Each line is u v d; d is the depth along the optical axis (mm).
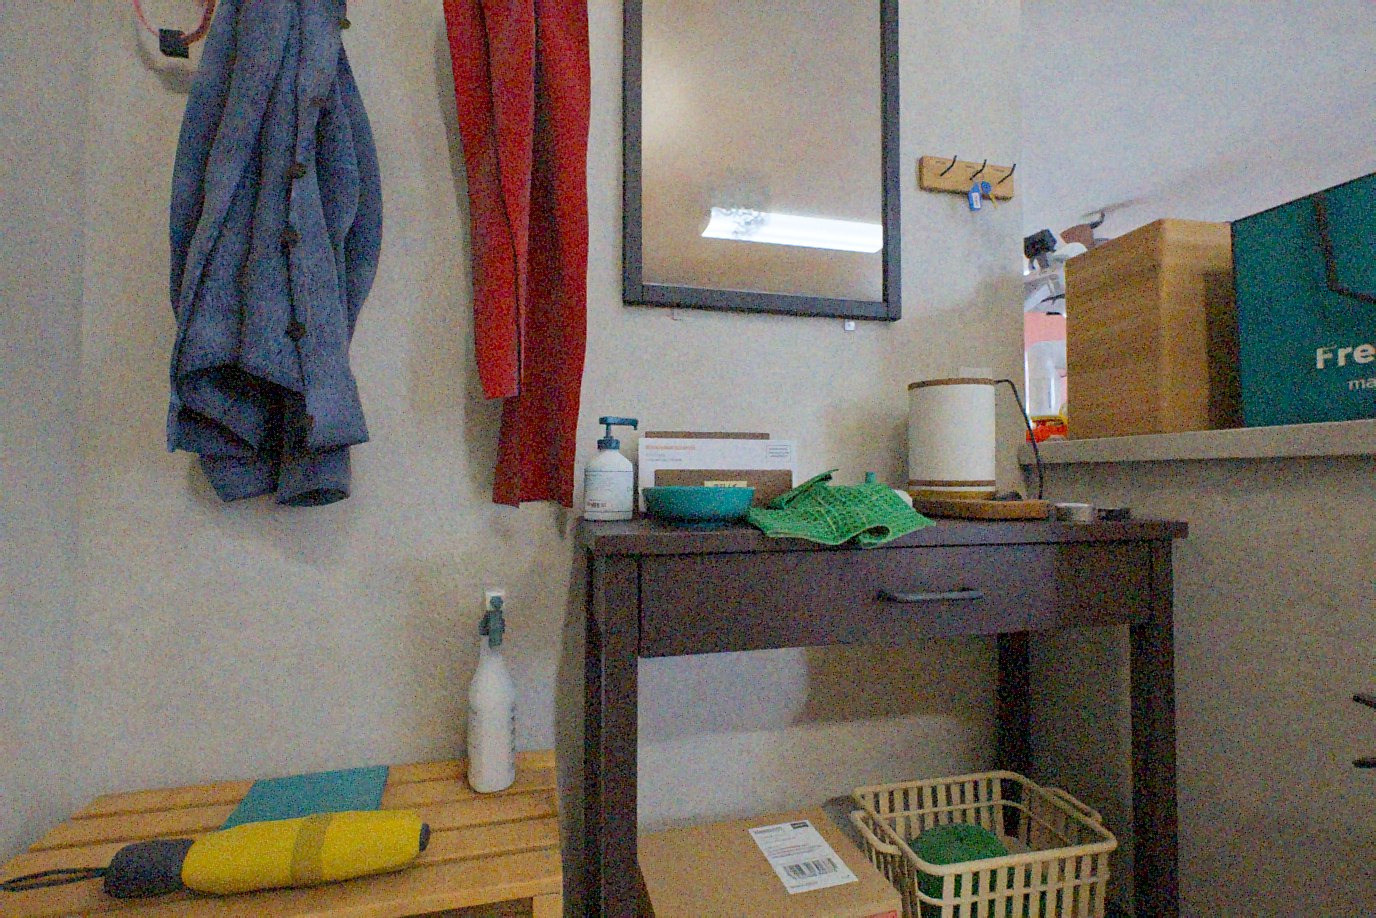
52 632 737
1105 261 1009
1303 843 711
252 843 575
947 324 1086
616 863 627
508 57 806
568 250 843
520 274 795
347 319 796
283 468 771
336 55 769
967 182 1087
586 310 848
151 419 798
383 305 868
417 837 610
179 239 690
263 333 673
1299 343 789
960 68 1106
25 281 695
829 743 1013
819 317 1028
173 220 684
